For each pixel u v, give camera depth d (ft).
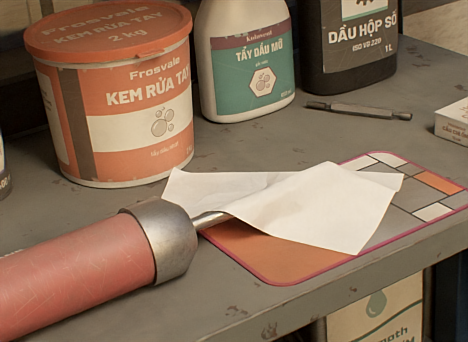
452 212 2.404
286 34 3.027
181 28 2.585
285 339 3.327
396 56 3.301
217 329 2.041
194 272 2.258
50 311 2.013
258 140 2.916
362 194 2.411
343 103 3.041
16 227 2.536
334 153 2.788
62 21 2.765
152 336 2.037
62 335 2.067
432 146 2.775
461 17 4.118
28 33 2.669
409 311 3.695
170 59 2.585
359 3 3.088
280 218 2.379
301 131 2.951
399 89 3.199
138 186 2.699
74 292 2.028
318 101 3.161
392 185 2.558
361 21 3.120
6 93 3.062
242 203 2.303
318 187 2.400
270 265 2.250
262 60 2.991
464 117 2.750
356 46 3.147
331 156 2.771
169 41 2.542
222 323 2.060
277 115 3.082
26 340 2.060
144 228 2.110
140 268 2.105
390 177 2.605
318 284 2.167
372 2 3.118
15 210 2.627
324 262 2.242
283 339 3.333
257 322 2.091
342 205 2.401
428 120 2.947
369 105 3.009
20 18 3.352
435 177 2.586
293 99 3.195
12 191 2.737
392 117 2.973
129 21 2.705
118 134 2.601
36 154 2.961
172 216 2.145
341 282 2.199
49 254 2.034
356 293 2.242
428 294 4.679
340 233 2.350
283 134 2.942
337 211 2.395
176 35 2.561
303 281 2.180
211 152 2.866
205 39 2.920
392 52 3.262
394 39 3.251
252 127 3.011
